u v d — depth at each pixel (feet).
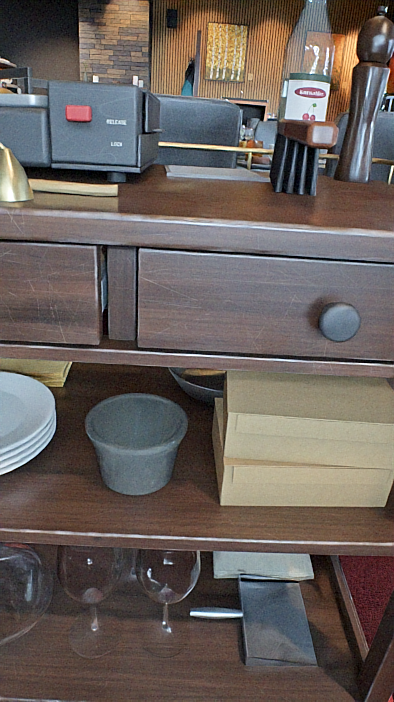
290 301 1.228
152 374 2.674
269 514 1.745
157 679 2.166
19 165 1.152
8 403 2.077
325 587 2.685
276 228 1.101
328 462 1.706
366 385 1.860
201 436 2.165
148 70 24.564
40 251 1.165
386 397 1.782
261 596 2.605
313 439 1.664
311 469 1.700
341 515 1.761
